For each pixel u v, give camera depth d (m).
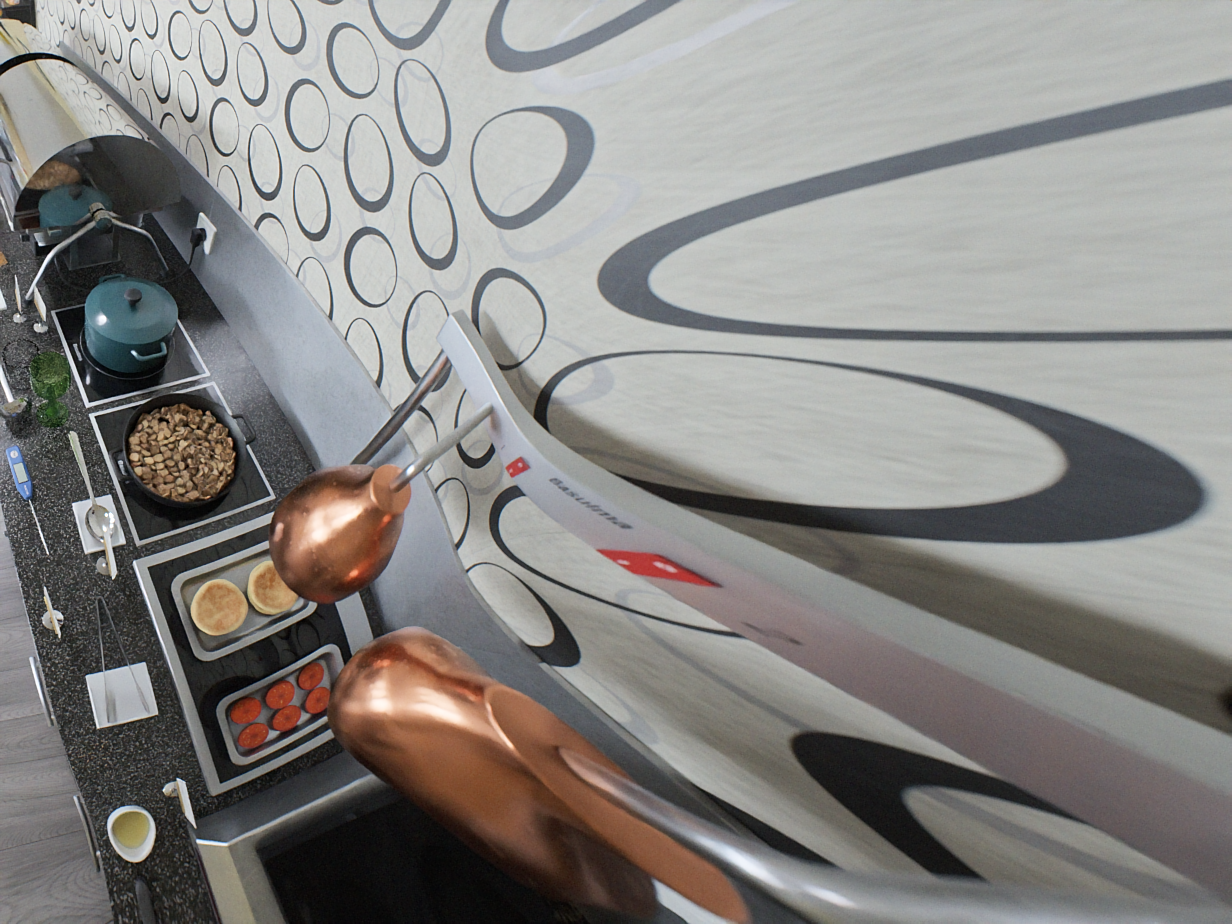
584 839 0.249
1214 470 0.246
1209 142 0.234
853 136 0.258
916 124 0.252
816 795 0.340
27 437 1.071
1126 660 0.269
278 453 1.001
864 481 0.278
